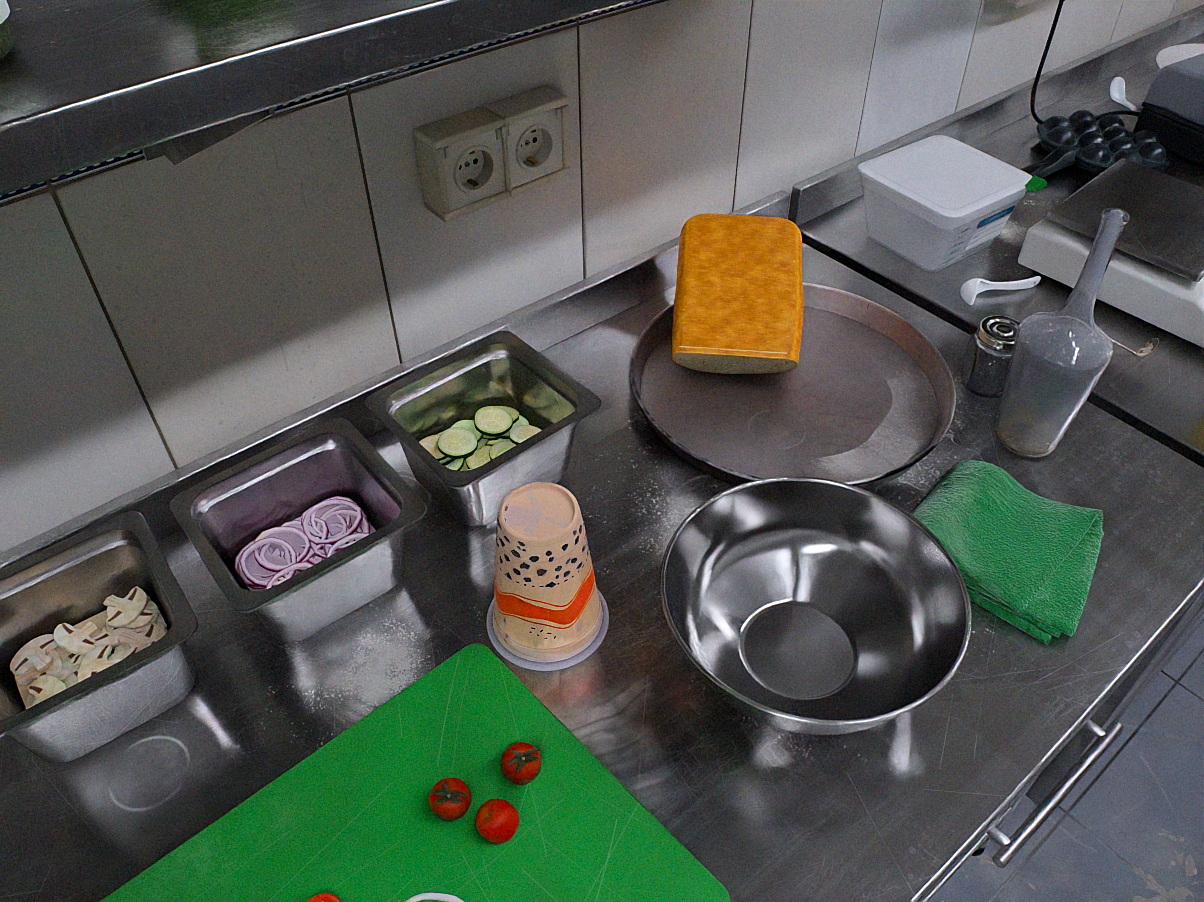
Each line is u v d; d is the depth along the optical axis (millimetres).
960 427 999
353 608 818
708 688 770
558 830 665
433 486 893
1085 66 1615
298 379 930
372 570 800
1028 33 1483
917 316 1147
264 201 800
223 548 830
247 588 841
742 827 684
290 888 634
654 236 1162
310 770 699
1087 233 1127
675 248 1154
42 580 751
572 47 921
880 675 754
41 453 791
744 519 821
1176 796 1594
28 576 744
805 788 706
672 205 1152
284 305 872
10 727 633
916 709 754
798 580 829
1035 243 1175
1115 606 825
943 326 1132
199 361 845
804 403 1027
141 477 871
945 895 1482
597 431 998
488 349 951
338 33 446
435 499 927
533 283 1071
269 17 456
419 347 1012
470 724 728
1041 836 1549
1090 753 831
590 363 1082
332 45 447
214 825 667
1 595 738
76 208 700
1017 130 1532
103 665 742
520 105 889
